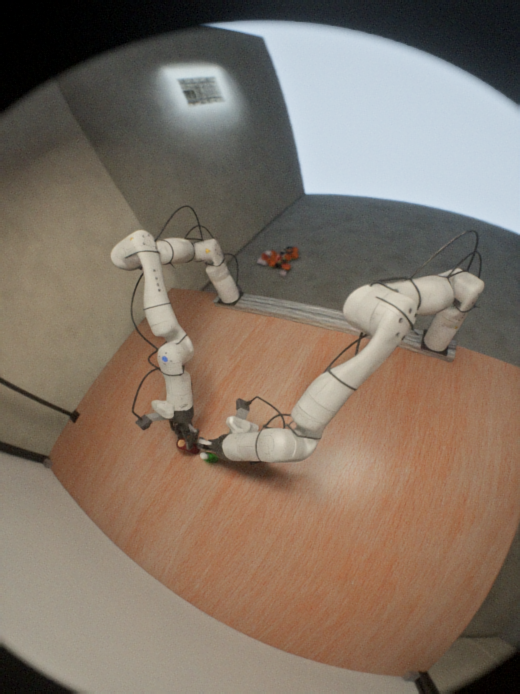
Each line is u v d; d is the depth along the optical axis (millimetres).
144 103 855
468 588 380
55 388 1221
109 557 585
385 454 676
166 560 634
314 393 403
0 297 763
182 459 814
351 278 2091
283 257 2332
